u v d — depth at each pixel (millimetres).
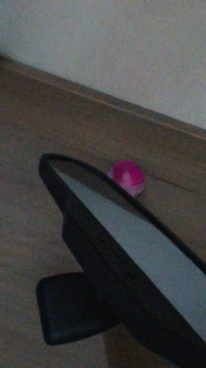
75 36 338
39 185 354
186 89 343
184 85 341
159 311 176
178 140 360
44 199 343
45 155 289
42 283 259
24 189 346
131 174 342
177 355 173
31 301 272
